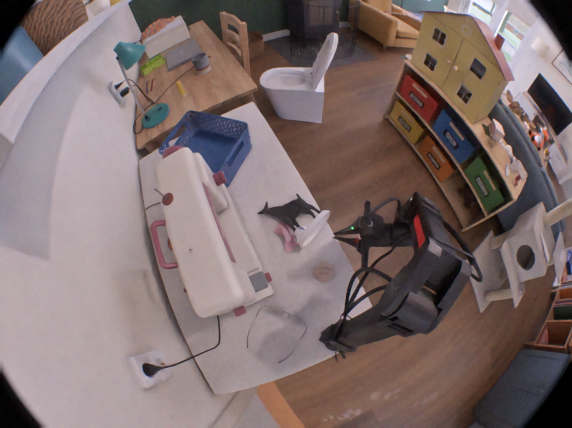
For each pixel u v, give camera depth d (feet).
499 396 1.620
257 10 5.882
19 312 0.292
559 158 3.327
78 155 1.329
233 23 3.035
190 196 1.341
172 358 1.524
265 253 2.106
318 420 3.135
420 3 6.179
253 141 2.554
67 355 0.494
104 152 1.846
